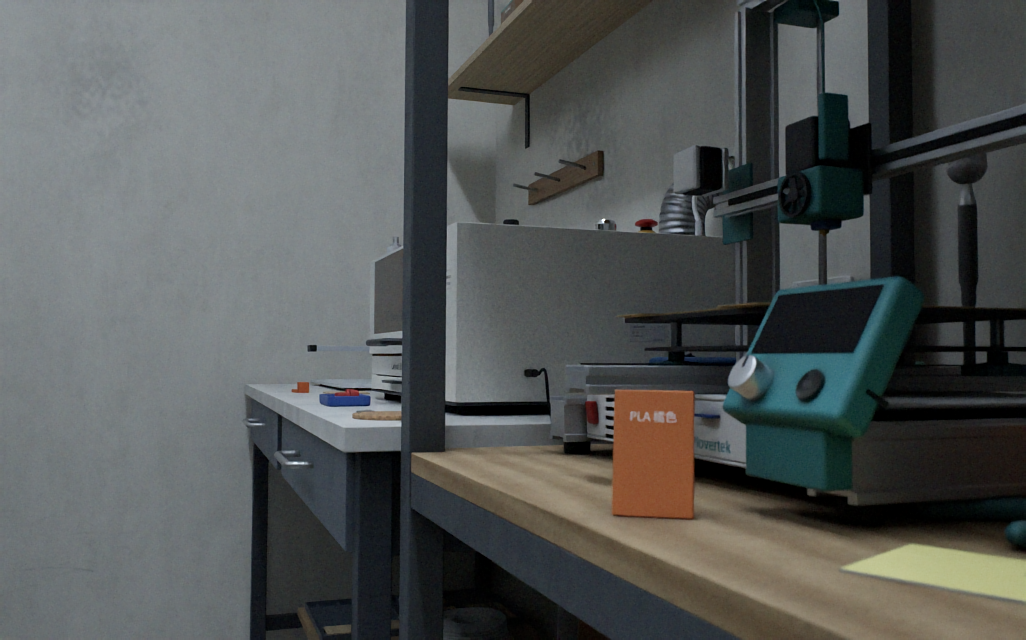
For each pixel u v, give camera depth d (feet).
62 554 7.030
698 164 2.916
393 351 4.465
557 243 3.655
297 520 7.625
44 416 7.026
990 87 3.216
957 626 0.999
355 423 3.090
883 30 3.487
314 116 7.802
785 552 1.378
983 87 3.244
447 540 3.167
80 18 7.220
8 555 6.908
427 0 2.862
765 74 3.073
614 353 3.720
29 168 7.058
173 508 7.308
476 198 8.258
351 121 7.906
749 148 3.025
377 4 8.023
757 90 3.060
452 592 7.745
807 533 1.530
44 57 7.123
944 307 2.024
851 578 1.216
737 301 3.048
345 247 7.847
